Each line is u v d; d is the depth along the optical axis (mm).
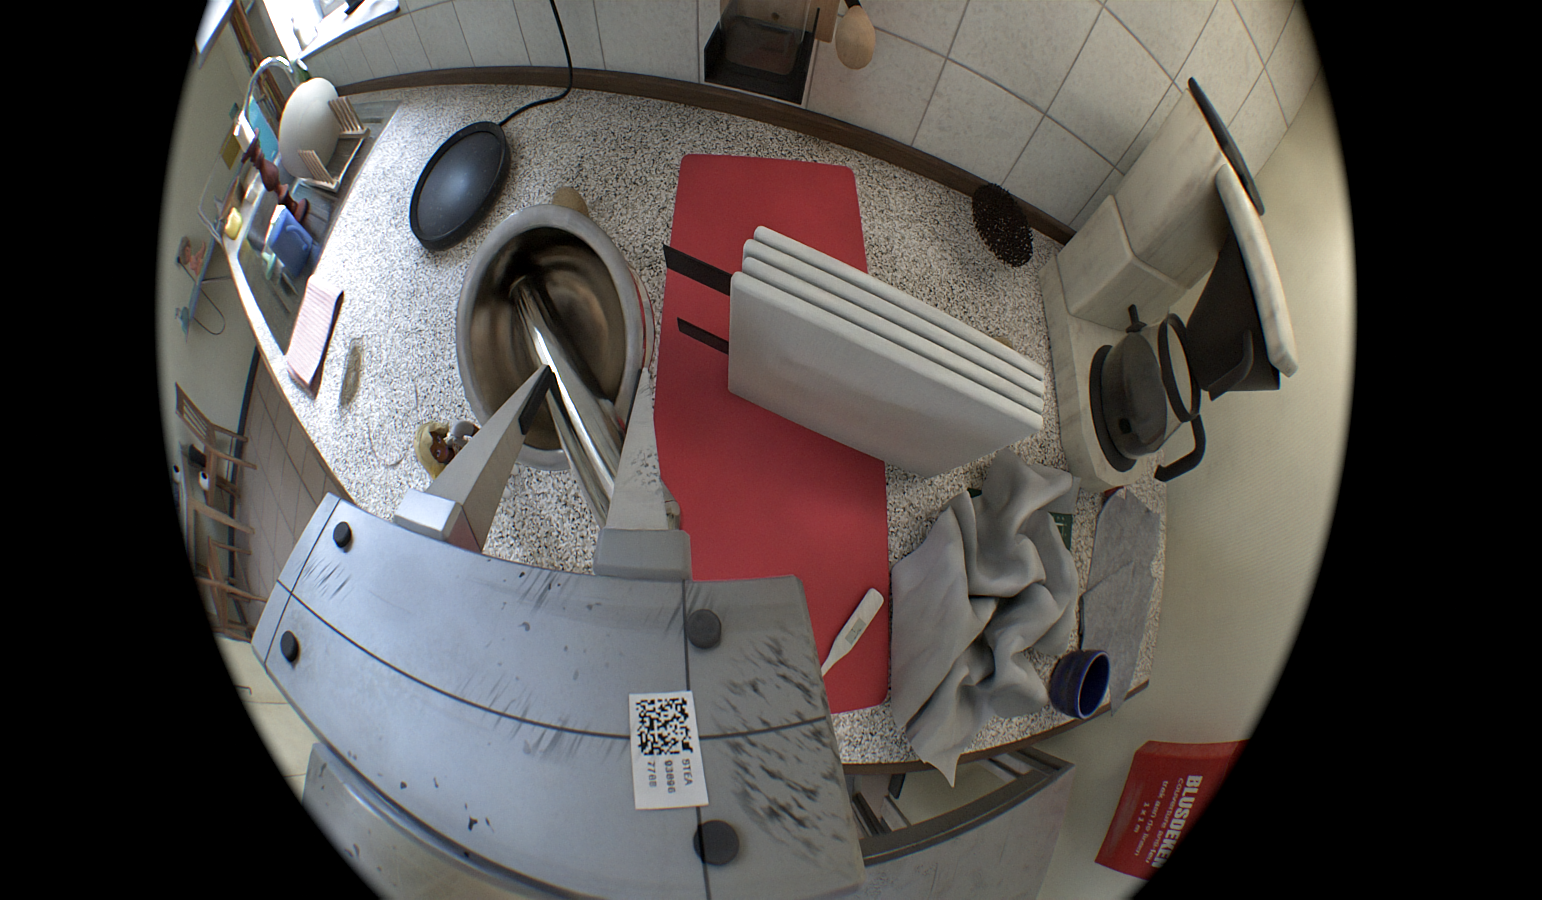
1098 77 285
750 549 309
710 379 363
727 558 305
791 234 430
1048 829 143
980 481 345
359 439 287
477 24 431
